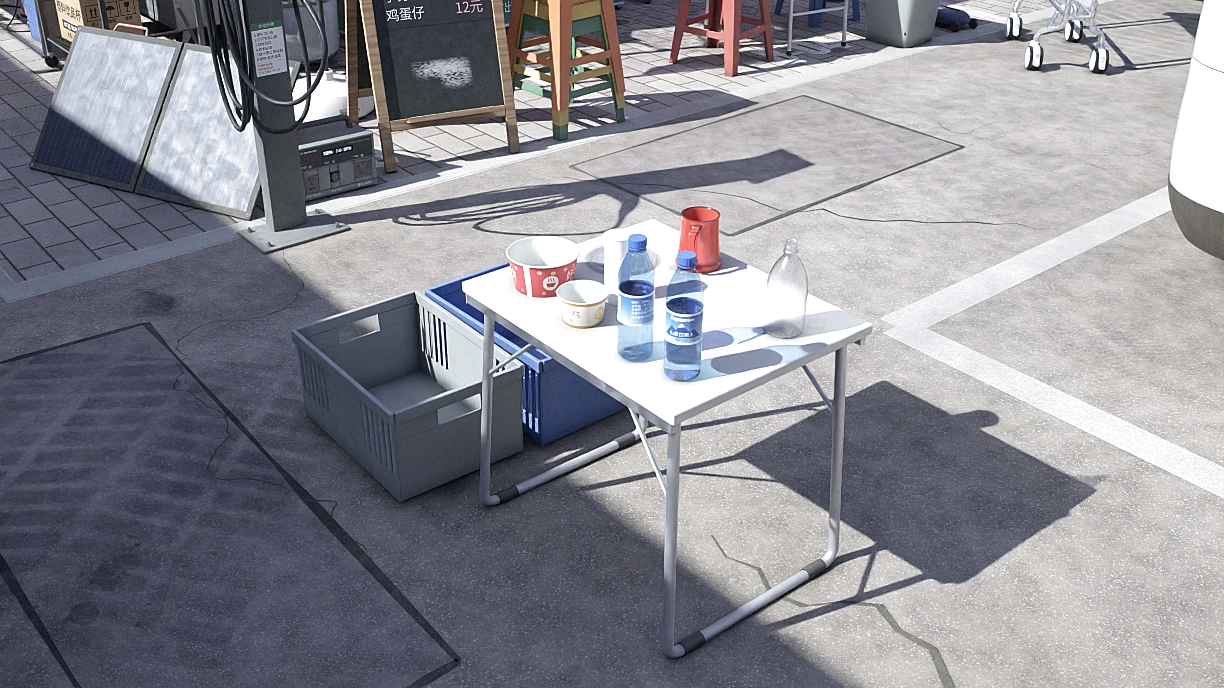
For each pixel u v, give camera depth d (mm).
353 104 4709
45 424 2931
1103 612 2389
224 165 4073
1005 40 6037
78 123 4345
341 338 3320
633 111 5007
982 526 2626
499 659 2263
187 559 2499
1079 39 5989
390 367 3088
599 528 2608
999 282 3662
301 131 4191
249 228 3895
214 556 2509
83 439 2877
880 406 3046
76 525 2592
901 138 4760
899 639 2319
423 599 2405
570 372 2831
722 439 2911
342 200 4155
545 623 2349
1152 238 3961
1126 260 3811
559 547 2551
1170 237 3970
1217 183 3028
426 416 2620
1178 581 2471
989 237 3951
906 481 2768
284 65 3700
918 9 5794
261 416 2976
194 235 3898
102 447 2849
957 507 2685
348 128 4222
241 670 2227
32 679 2199
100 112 4317
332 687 2194
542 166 4456
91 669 2222
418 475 2672
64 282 3594
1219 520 2650
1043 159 4583
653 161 4509
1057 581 2469
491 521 2625
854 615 2377
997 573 2490
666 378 2073
